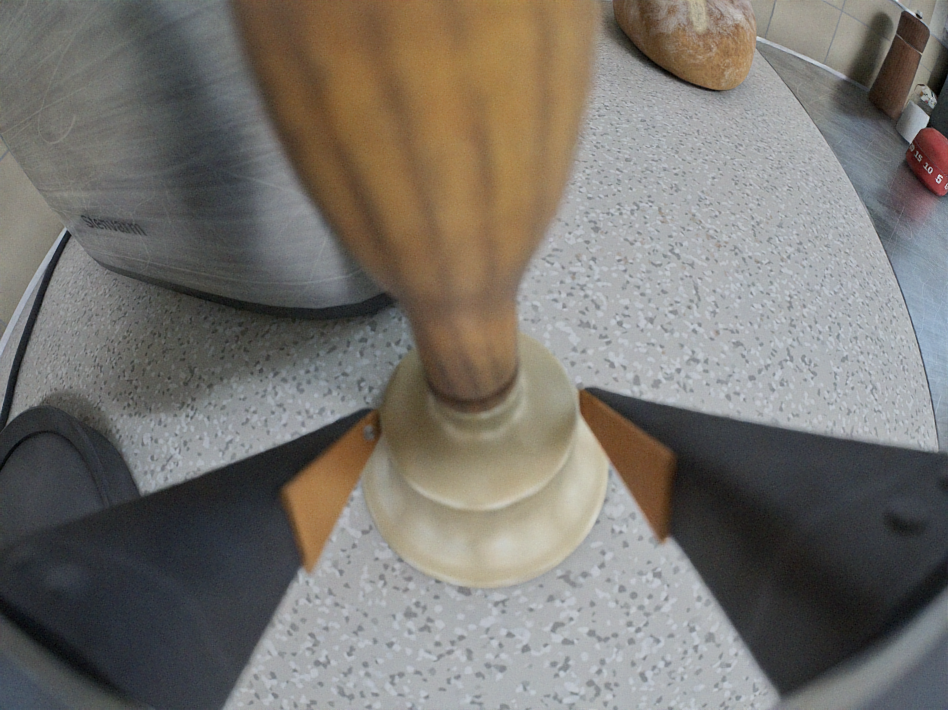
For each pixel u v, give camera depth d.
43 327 0.185
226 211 0.109
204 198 0.105
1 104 0.072
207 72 0.070
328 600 0.118
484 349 0.054
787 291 0.165
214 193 0.103
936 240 0.185
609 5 0.371
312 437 0.073
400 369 0.096
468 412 0.070
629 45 0.301
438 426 0.083
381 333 0.165
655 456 0.051
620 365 0.153
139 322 0.178
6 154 0.146
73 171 0.105
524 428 0.083
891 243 0.181
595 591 0.116
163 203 0.110
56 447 0.128
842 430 0.131
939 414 0.124
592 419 0.084
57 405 0.156
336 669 0.106
